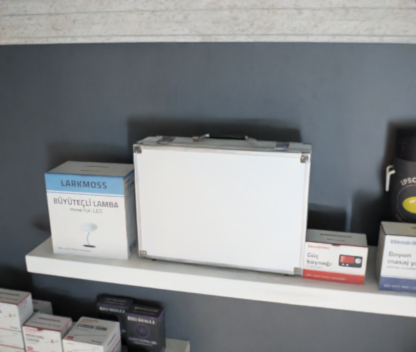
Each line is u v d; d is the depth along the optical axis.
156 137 1.053
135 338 1.254
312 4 0.954
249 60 1.063
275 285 0.951
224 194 0.963
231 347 1.301
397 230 0.908
